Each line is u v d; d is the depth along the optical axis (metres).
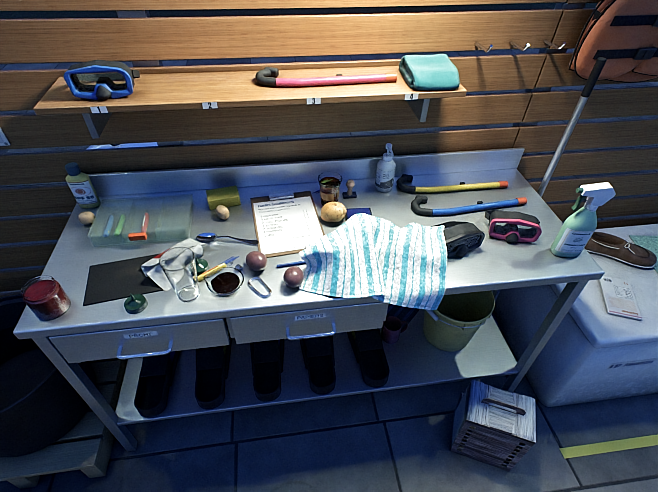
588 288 1.664
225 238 1.355
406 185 1.551
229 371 1.709
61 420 1.555
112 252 1.298
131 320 1.115
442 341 1.748
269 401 1.619
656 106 1.627
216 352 1.700
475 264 1.291
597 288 1.665
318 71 1.312
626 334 1.507
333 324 1.253
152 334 1.169
